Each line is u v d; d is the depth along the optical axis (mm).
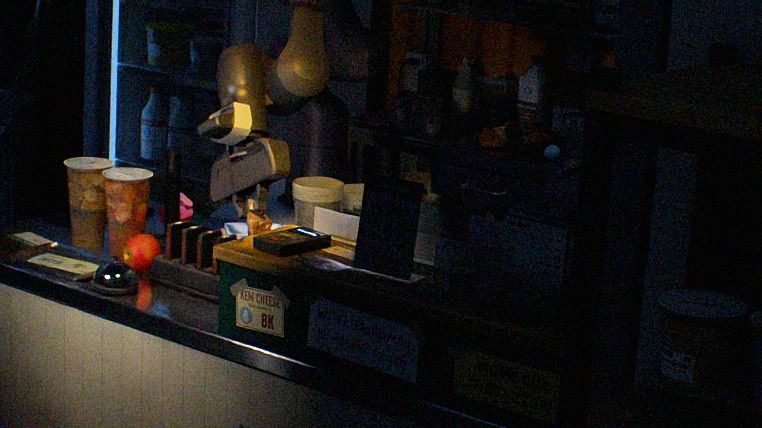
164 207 3326
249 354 2609
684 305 1687
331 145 3446
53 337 2912
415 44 5110
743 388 1689
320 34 2948
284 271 2518
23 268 2931
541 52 4816
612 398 1768
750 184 1826
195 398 2718
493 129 4502
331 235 2692
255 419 2643
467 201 4871
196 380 2709
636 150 1939
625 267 1975
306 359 2540
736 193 1838
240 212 2929
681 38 1878
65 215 3278
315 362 2530
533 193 4357
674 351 1684
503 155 4431
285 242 2569
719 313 1667
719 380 1692
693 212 1857
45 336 2926
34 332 2943
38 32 5607
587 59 4684
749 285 1848
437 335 2380
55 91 5382
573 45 4696
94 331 2842
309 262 2537
